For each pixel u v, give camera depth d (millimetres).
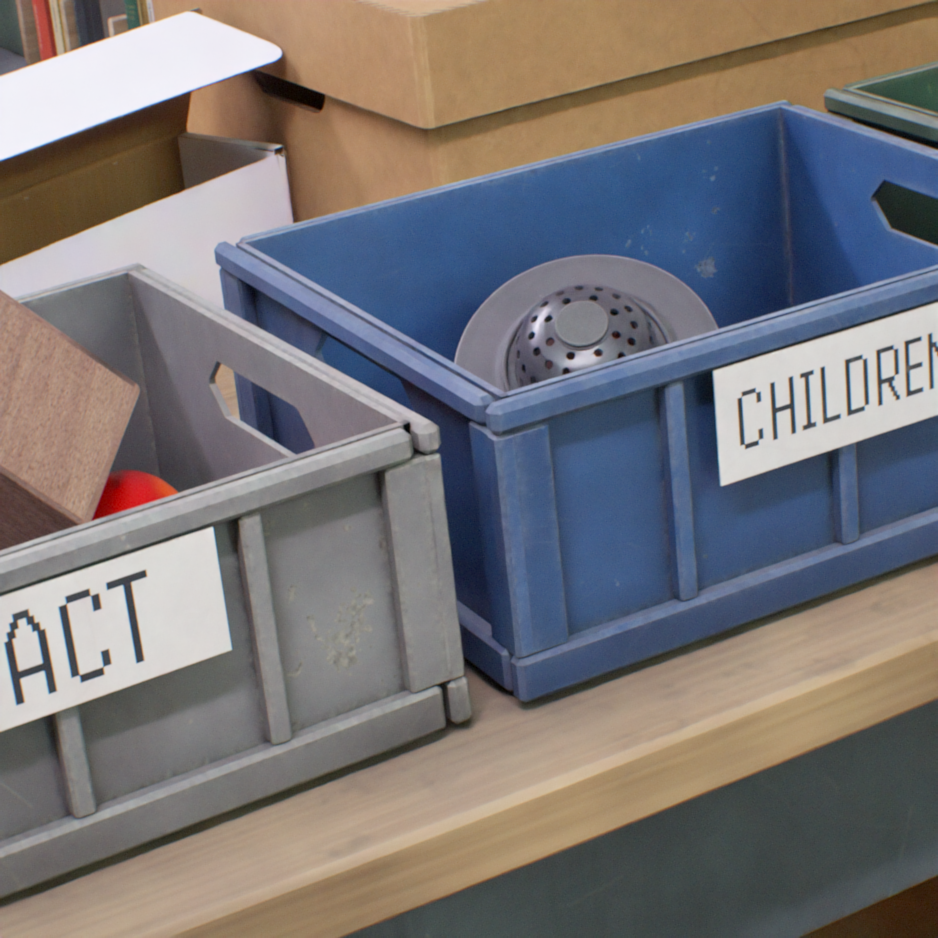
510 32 1213
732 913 984
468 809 858
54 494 924
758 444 927
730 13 1279
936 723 1008
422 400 939
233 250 1061
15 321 957
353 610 875
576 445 899
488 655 928
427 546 875
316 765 876
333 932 841
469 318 1135
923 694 945
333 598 869
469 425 891
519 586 897
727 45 1284
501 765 883
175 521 818
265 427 1088
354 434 900
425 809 861
